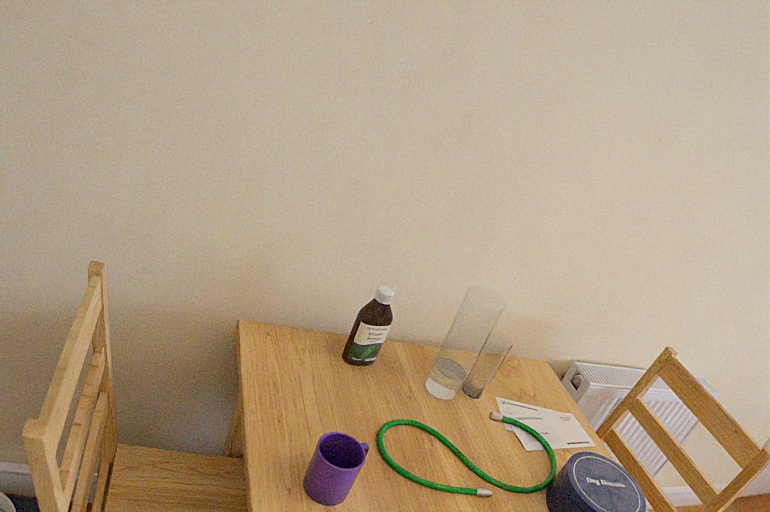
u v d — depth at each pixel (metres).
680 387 1.417
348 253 1.288
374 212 1.248
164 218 1.150
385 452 1.039
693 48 1.198
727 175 1.415
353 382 1.207
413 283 1.370
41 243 1.116
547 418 1.310
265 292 1.295
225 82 1.037
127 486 1.129
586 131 1.254
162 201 1.130
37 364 1.262
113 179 1.084
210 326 1.311
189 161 1.100
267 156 1.131
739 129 1.345
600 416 1.620
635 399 1.530
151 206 1.130
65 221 1.104
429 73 1.111
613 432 1.566
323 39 1.035
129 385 1.350
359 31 1.041
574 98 1.205
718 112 1.304
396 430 1.119
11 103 0.963
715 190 1.432
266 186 1.163
